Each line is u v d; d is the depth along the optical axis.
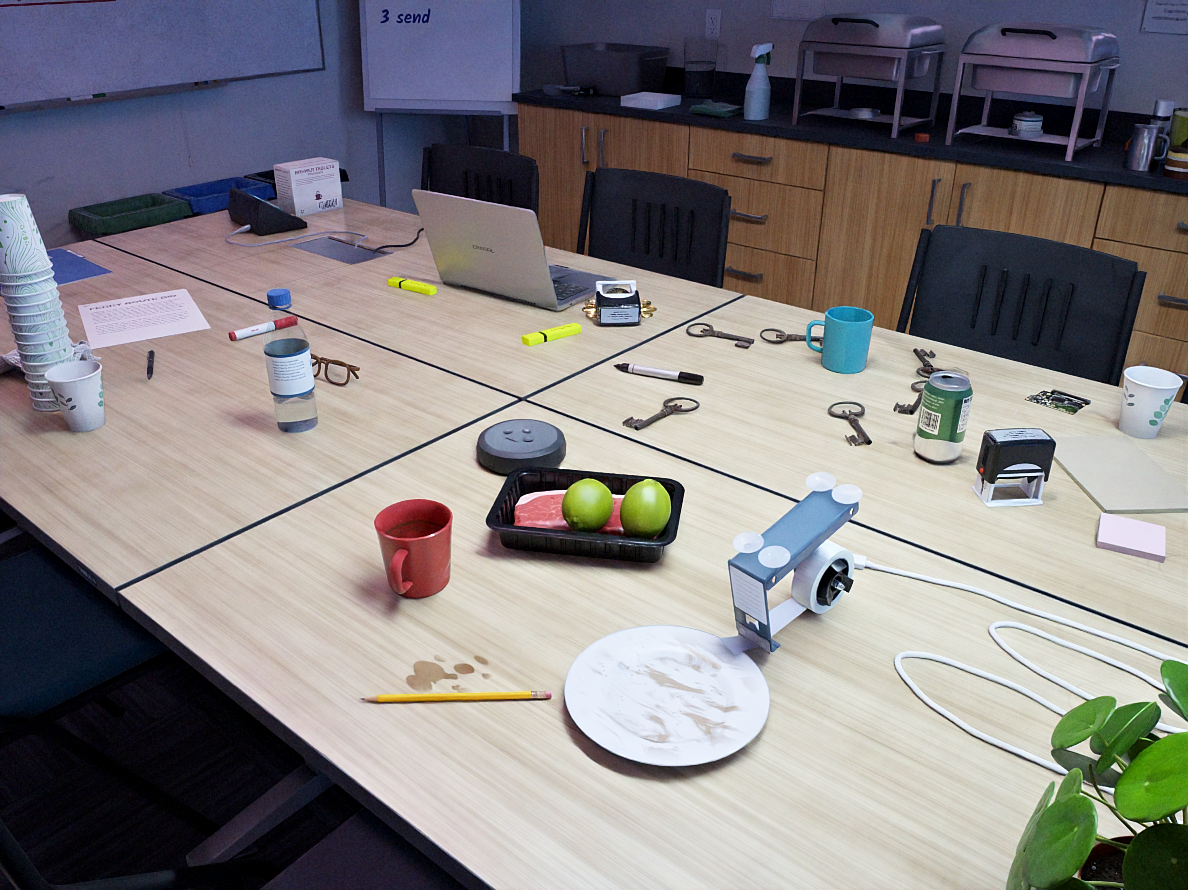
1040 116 2.880
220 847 1.553
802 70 3.156
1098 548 1.191
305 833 1.710
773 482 1.338
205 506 1.280
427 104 4.046
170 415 1.526
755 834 0.809
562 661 1.006
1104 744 0.669
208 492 1.313
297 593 1.110
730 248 3.522
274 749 1.890
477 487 1.326
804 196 3.258
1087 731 0.668
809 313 1.945
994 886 0.762
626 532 1.153
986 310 2.072
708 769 0.874
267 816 1.602
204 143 3.794
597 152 3.761
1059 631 1.047
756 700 0.933
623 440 1.450
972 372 1.680
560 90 3.840
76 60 3.327
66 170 3.426
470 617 1.071
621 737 0.893
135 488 1.322
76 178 3.460
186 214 3.550
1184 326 2.649
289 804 1.634
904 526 1.237
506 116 4.012
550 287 1.909
